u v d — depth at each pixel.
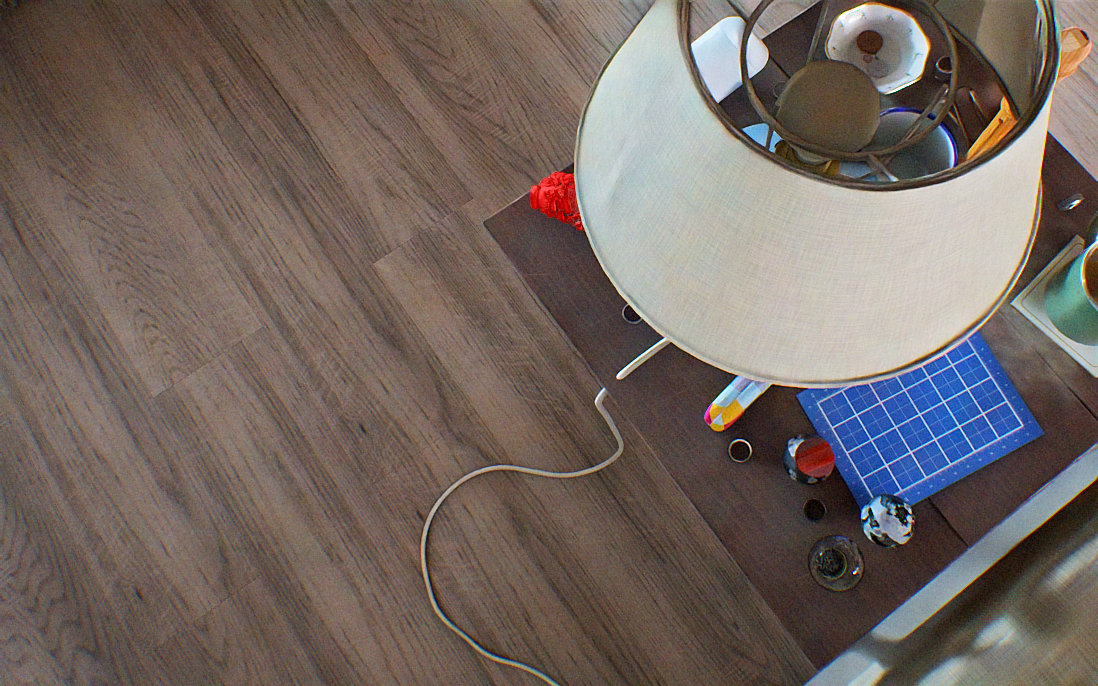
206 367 1.586
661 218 0.571
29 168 1.698
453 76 1.750
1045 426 0.932
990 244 0.559
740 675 1.437
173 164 1.699
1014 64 0.651
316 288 1.627
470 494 1.520
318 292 1.625
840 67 0.589
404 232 1.657
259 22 1.787
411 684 1.435
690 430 0.932
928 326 0.601
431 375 1.580
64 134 1.718
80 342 1.600
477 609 1.467
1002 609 0.896
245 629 1.460
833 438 0.926
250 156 1.703
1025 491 0.913
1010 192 0.525
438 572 1.484
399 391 1.572
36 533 1.506
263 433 1.552
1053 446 0.926
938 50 1.059
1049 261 0.983
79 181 1.690
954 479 0.914
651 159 0.556
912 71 1.037
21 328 1.608
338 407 1.564
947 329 0.620
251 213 1.669
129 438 1.551
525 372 1.580
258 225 1.662
